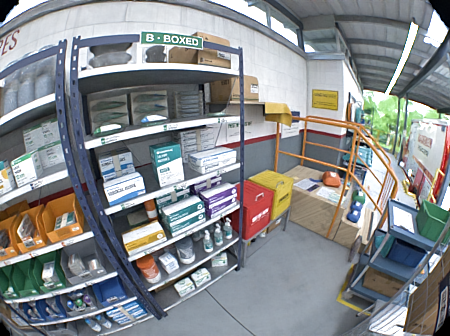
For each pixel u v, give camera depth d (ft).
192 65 2.224
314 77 7.556
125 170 2.654
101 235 1.963
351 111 7.242
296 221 7.126
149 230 2.762
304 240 6.077
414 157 9.080
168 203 3.335
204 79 3.236
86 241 2.335
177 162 2.658
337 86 6.723
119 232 2.941
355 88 10.141
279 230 6.435
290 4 5.261
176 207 3.070
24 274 1.091
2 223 0.832
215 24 3.625
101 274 2.056
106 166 2.394
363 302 2.788
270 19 5.058
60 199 1.887
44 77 0.976
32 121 1.521
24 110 0.816
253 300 3.954
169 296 3.690
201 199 3.604
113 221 3.258
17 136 1.366
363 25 4.613
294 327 2.887
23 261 1.158
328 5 4.319
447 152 2.795
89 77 1.391
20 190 0.953
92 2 1.383
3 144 1.064
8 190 0.812
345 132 8.447
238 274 4.923
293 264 5.052
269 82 5.836
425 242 1.356
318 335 2.422
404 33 2.485
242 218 4.222
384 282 2.278
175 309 3.651
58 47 0.859
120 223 3.218
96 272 1.985
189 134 3.532
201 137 3.760
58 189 2.363
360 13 3.638
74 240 1.650
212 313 3.602
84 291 2.148
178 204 3.167
